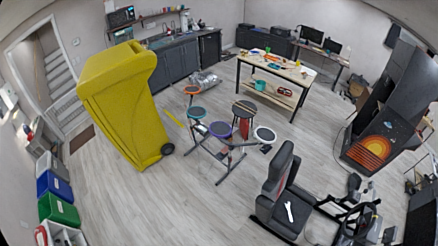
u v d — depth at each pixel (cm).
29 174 59.9
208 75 264.8
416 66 47.8
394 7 80.4
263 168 166.5
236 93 268.4
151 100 121.9
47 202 64.6
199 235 112.2
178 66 271.9
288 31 317.7
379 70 218.6
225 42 417.9
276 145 189.7
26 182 48.5
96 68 80.0
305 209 111.3
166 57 239.2
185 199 138.8
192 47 272.4
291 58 392.1
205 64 325.6
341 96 278.8
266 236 110.8
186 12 246.1
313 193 139.0
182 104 246.5
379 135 107.1
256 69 340.5
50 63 171.1
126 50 102.0
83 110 209.3
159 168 163.0
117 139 111.8
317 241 98.2
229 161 137.9
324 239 97.8
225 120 221.3
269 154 180.1
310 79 175.6
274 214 111.4
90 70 78.9
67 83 199.1
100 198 122.5
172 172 160.6
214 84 276.0
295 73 184.3
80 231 78.9
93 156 162.9
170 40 250.7
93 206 112.4
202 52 298.9
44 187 77.3
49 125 136.9
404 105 71.9
